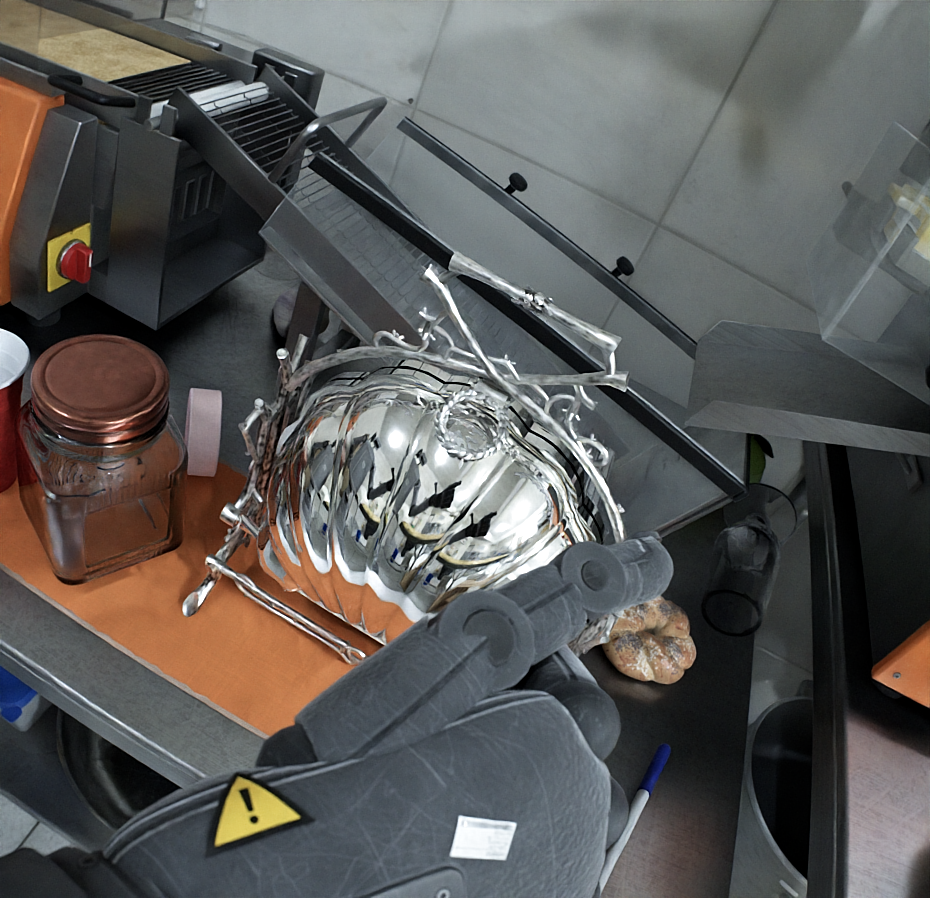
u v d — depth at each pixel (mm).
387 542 382
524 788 132
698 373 601
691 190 798
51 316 645
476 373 381
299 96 643
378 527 382
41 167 541
